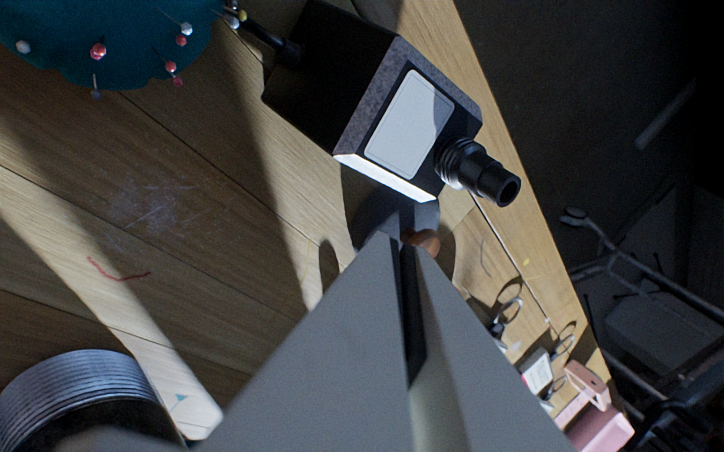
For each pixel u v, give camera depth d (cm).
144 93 19.2
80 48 13.8
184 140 21.1
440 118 19.3
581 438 93.7
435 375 5.1
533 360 60.0
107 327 24.2
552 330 59.8
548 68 171.9
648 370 581.4
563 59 173.7
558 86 180.7
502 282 45.3
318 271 30.5
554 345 63.3
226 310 28.0
